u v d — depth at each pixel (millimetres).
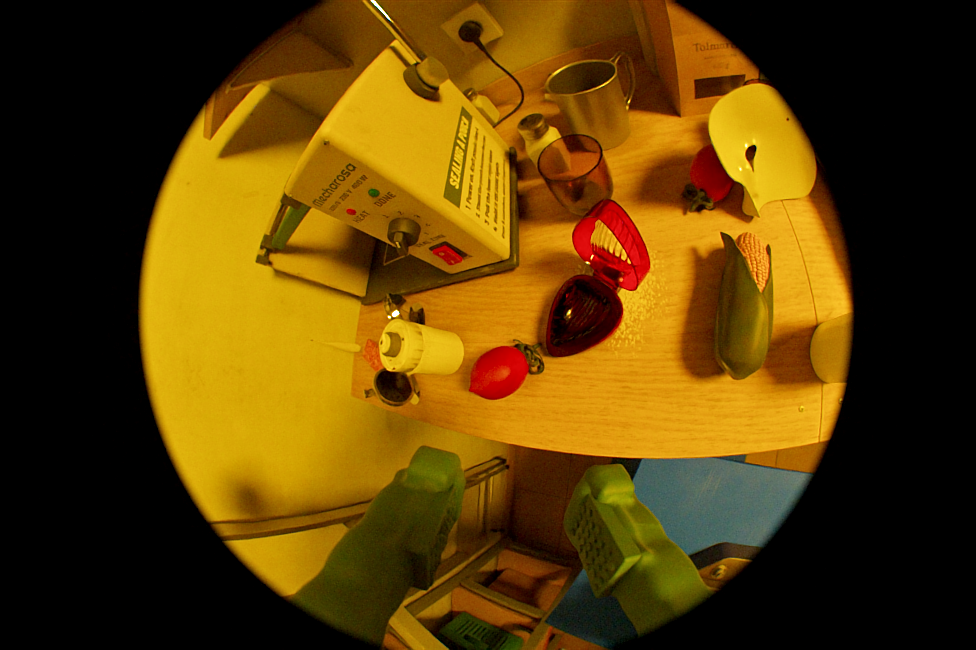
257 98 289
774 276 160
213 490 204
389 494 56
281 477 344
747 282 143
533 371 282
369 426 574
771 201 164
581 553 55
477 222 260
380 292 475
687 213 229
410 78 171
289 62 215
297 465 386
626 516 53
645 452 206
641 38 227
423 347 296
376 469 561
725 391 175
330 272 438
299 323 454
